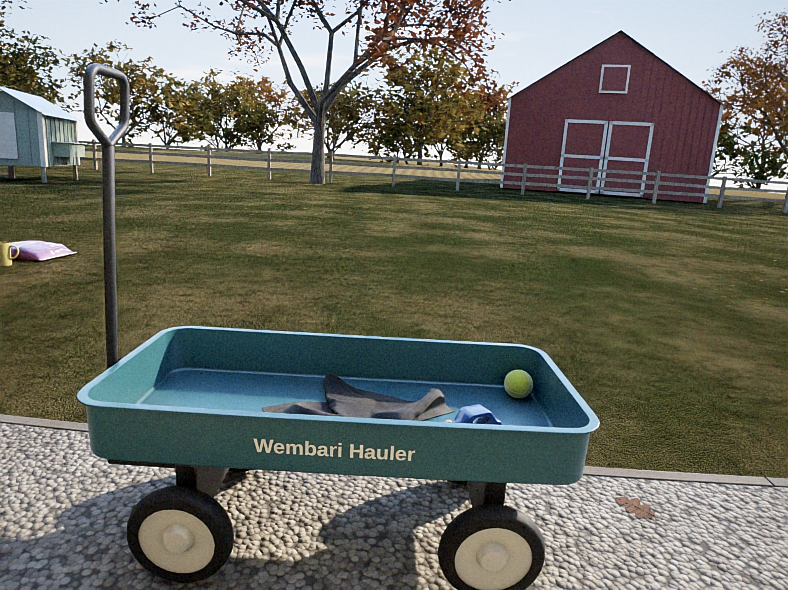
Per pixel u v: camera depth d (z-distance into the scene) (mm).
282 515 1128
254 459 849
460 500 1216
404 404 1115
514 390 1151
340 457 846
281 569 976
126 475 1230
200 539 902
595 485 1301
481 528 880
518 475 852
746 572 1017
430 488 1257
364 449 842
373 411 1073
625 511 1201
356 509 1164
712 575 1007
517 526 878
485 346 1217
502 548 897
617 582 983
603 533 1123
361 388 1186
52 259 3555
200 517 880
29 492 1139
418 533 1097
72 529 1037
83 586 899
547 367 1117
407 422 825
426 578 975
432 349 1219
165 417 832
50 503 1109
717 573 1013
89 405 818
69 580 909
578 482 1310
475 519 880
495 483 913
